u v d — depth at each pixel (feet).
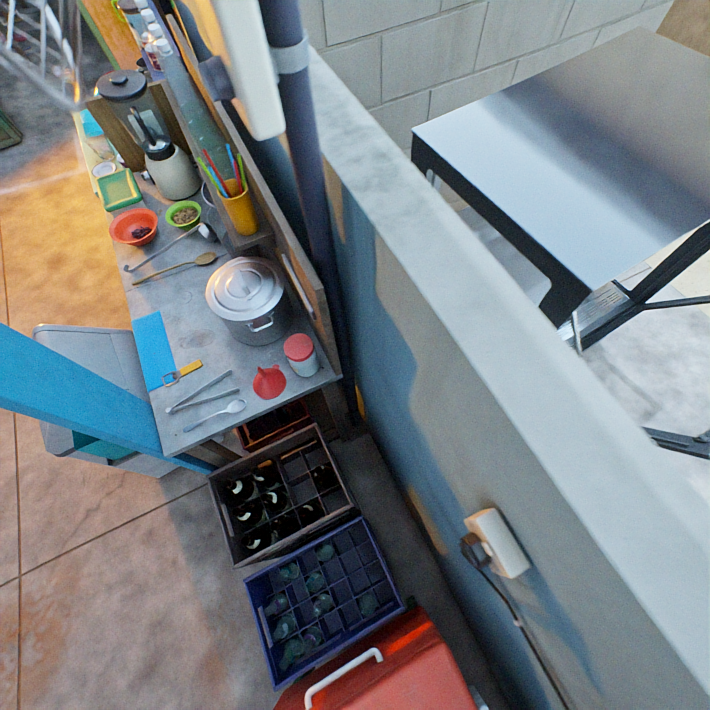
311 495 4.661
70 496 5.744
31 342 2.238
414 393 2.320
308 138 1.631
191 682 4.694
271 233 3.060
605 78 3.565
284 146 2.736
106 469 5.911
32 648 4.926
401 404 2.819
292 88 1.439
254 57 1.217
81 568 5.299
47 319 7.259
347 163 1.887
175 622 4.972
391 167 1.863
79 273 7.768
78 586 5.203
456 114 3.401
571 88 3.519
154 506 5.636
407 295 1.686
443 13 4.415
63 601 5.134
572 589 1.394
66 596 5.157
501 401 1.290
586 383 1.311
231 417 3.341
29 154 9.564
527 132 3.251
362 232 1.898
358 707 2.553
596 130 3.229
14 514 5.659
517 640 2.604
